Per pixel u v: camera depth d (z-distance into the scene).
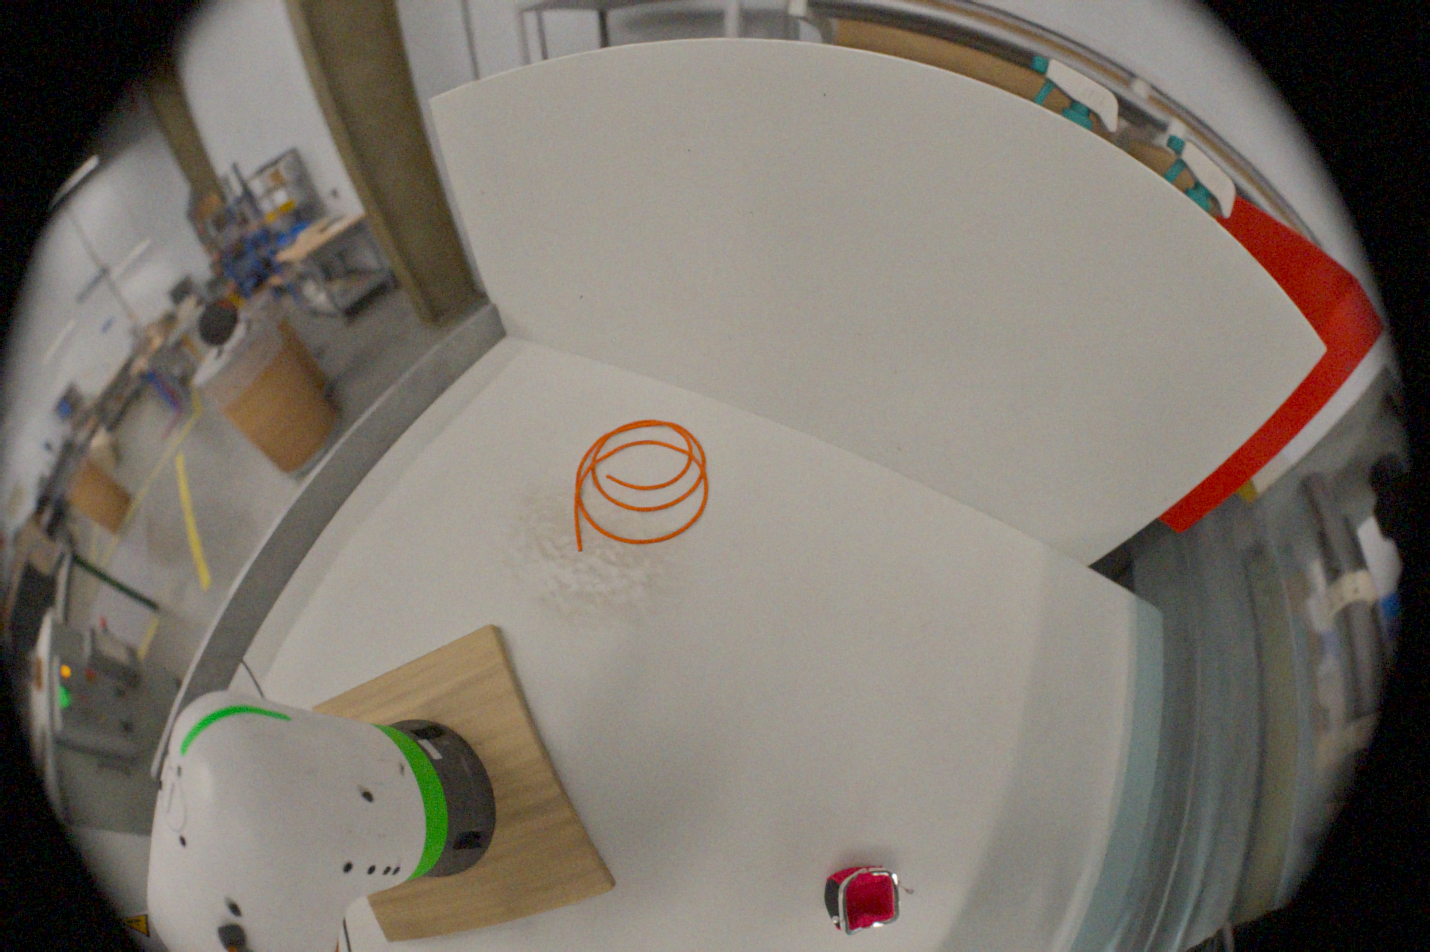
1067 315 0.227
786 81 0.196
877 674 0.350
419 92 1.237
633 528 0.435
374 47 0.836
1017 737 0.301
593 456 0.480
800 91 0.200
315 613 0.366
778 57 0.181
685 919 0.233
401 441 0.510
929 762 0.300
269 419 1.410
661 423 0.504
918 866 0.246
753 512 0.445
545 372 0.573
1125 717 0.285
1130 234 0.145
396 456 0.495
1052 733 0.296
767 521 0.439
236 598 0.304
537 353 0.600
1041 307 0.237
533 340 0.614
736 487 0.462
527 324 0.586
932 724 0.320
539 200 0.380
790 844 0.271
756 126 0.238
